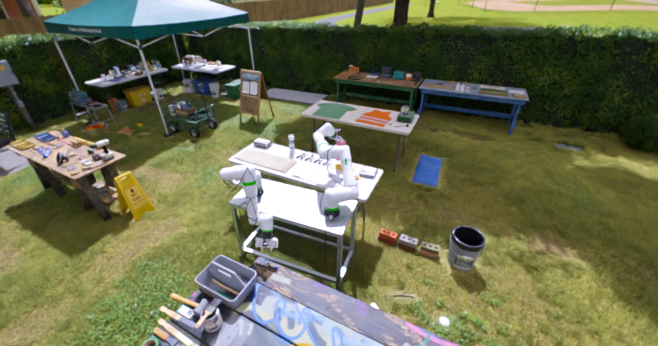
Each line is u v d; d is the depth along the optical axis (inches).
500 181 167.14
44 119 267.27
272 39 311.98
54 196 165.77
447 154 195.54
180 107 234.82
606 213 142.02
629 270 115.08
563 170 174.23
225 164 194.45
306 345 65.51
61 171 133.99
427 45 244.46
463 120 248.00
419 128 236.06
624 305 102.10
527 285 110.03
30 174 188.96
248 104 247.34
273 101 299.94
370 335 79.04
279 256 125.54
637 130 187.14
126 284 115.20
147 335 96.89
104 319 102.05
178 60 371.92
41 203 162.69
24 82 249.47
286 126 241.94
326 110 193.56
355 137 223.69
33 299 111.00
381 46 262.74
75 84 270.71
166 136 232.89
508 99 208.43
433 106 256.74
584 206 148.18
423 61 251.91
